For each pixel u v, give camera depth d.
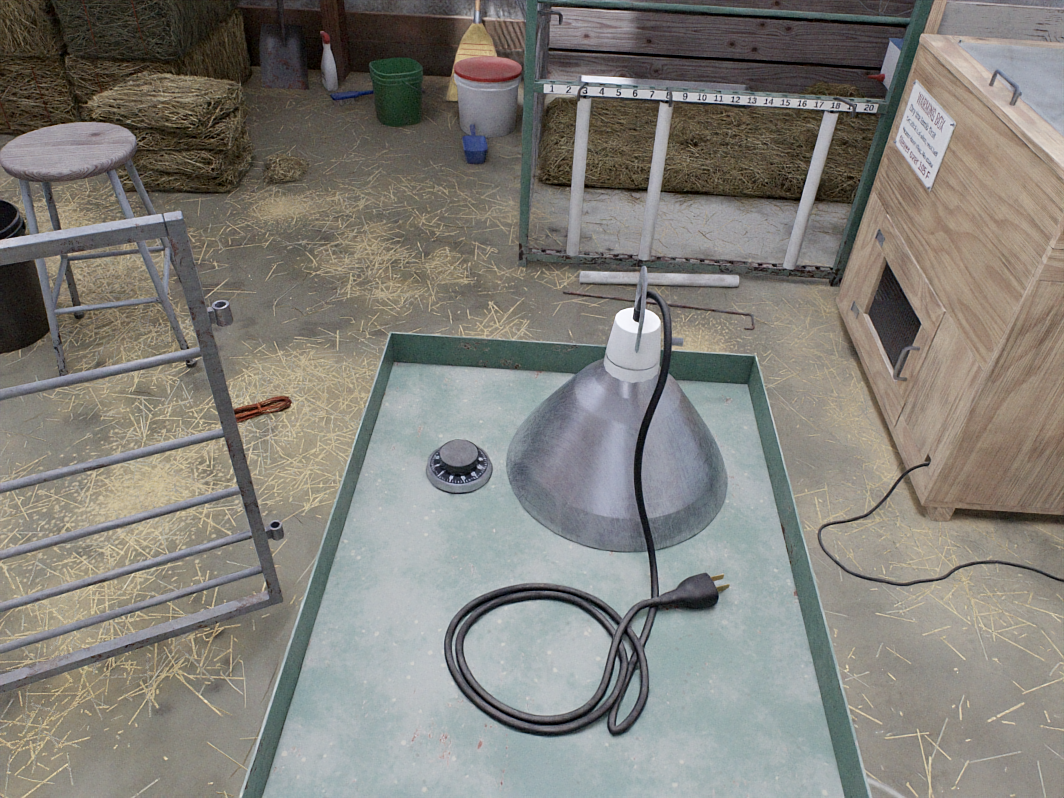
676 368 1.113
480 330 2.570
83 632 1.686
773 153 3.482
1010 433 1.822
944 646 1.739
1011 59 2.158
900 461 2.179
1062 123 2.258
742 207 3.300
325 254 2.890
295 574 1.821
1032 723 1.608
